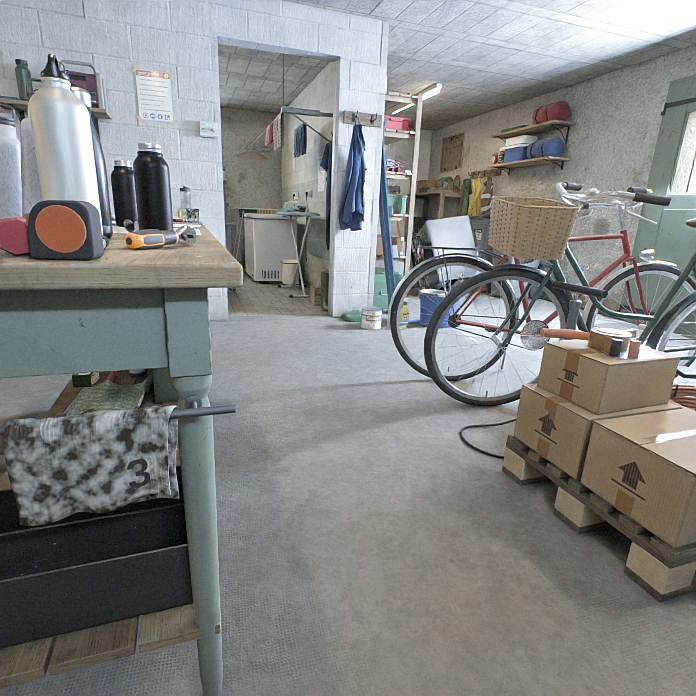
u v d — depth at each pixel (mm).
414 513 1357
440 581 1106
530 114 5307
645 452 1098
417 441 1798
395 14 3263
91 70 2897
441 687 855
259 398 2150
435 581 1105
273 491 1436
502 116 5792
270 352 2867
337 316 3947
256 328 3446
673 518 1041
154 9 2909
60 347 569
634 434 1167
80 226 509
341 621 986
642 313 4092
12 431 523
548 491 1498
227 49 4110
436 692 846
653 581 1081
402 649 927
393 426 1919
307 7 3185
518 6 3065
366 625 979
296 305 4377
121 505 584
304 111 4076
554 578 1130
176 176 3226
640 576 1113
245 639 935
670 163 3778
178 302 582
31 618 707
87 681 839
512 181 5684
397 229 7754
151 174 953
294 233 5145
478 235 5515
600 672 897
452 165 6910
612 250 4389
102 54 2889
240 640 932
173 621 767
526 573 1143
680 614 1040
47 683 833
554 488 1516
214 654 778
